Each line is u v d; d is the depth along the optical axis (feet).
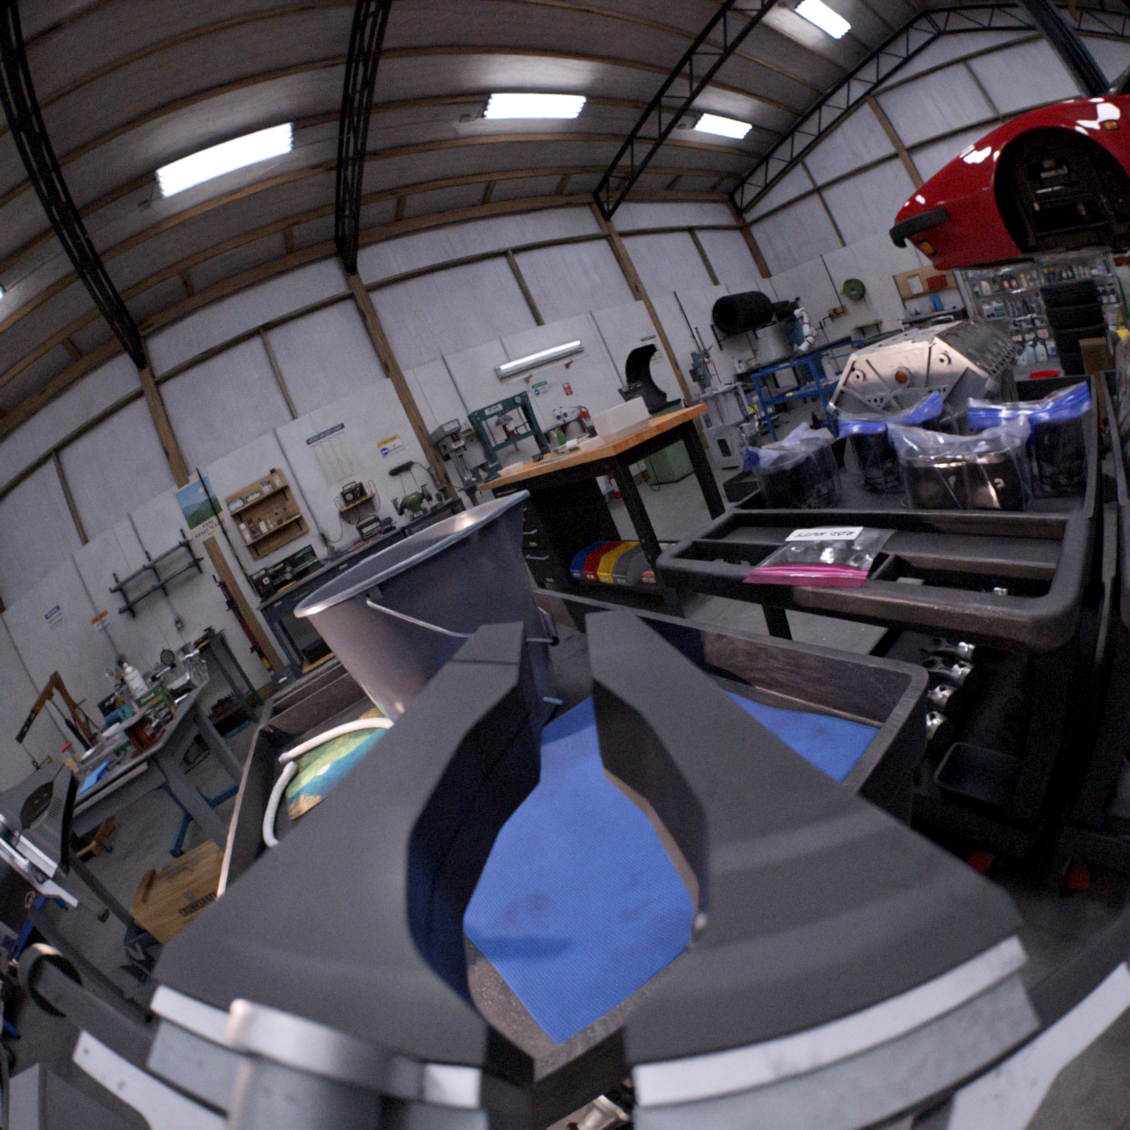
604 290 19.812
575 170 16.554
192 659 7.115
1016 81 6.230
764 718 1.458
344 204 12.266
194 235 9.594
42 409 9.365
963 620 1.150
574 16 8.146
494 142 12.818
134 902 3.131
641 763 0.242
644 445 7.147
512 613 1.790
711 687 0.233
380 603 1.521
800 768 0.175
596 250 19.521
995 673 3.013
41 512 9.792
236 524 13.334
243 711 13.688
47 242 5.362
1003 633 1.029
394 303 15.616
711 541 2.594
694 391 22.070
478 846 0.231
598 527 10.705
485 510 2.234
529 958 0.960
